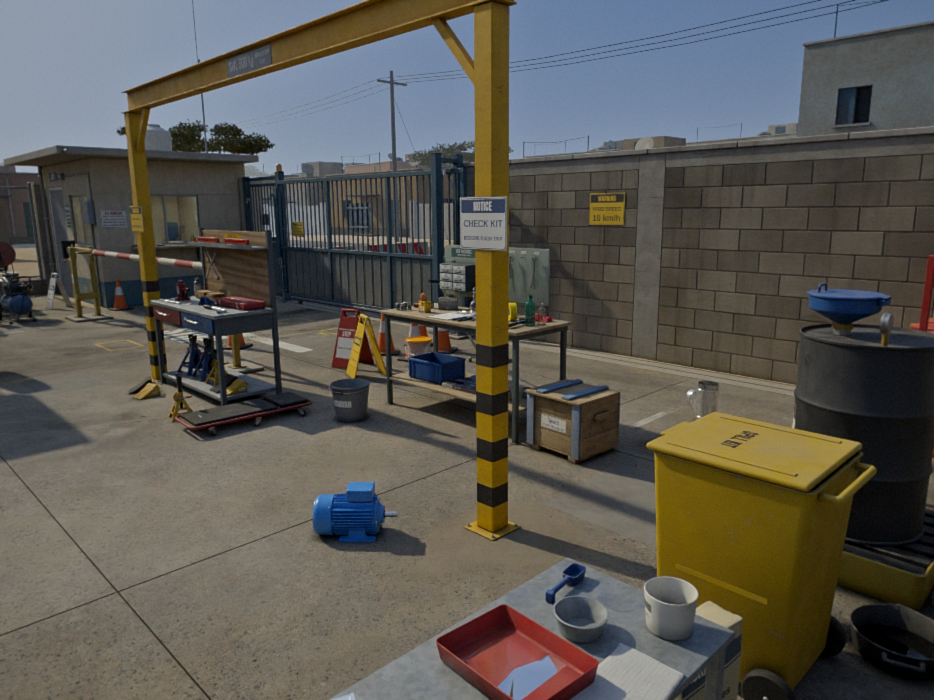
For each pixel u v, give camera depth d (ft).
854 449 7.314
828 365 9.528
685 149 21.589
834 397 9.506
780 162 19.667
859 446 7.419
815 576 7.012
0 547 10.891
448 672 4.848
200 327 18.262
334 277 35.694
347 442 15.645
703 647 5.095
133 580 9.879
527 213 26.709
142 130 19.680
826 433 9.666
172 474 13.843
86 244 39.186
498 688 4.434
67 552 10.710
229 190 41.735
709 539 7.267
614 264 24.211
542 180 25.943
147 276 20.860
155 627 8.758
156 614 9.040
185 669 7.956
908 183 17.493
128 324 32.304
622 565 10.163
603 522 11.553
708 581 7.372
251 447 15.376
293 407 17.552
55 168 40.895
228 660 8.102
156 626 8.779
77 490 13.093
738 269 21.006
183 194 39.895
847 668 7.858
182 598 9.408
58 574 10.062
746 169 20.379
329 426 16.813
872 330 10.458
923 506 9.667
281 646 8.352
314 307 37.270
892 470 9.320
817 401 9.743
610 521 11.587
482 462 11.065
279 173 38.755
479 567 10.145
